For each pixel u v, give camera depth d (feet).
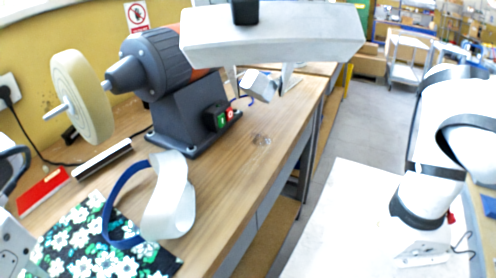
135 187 1.182
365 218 1.508
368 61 9.284
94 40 1.910
